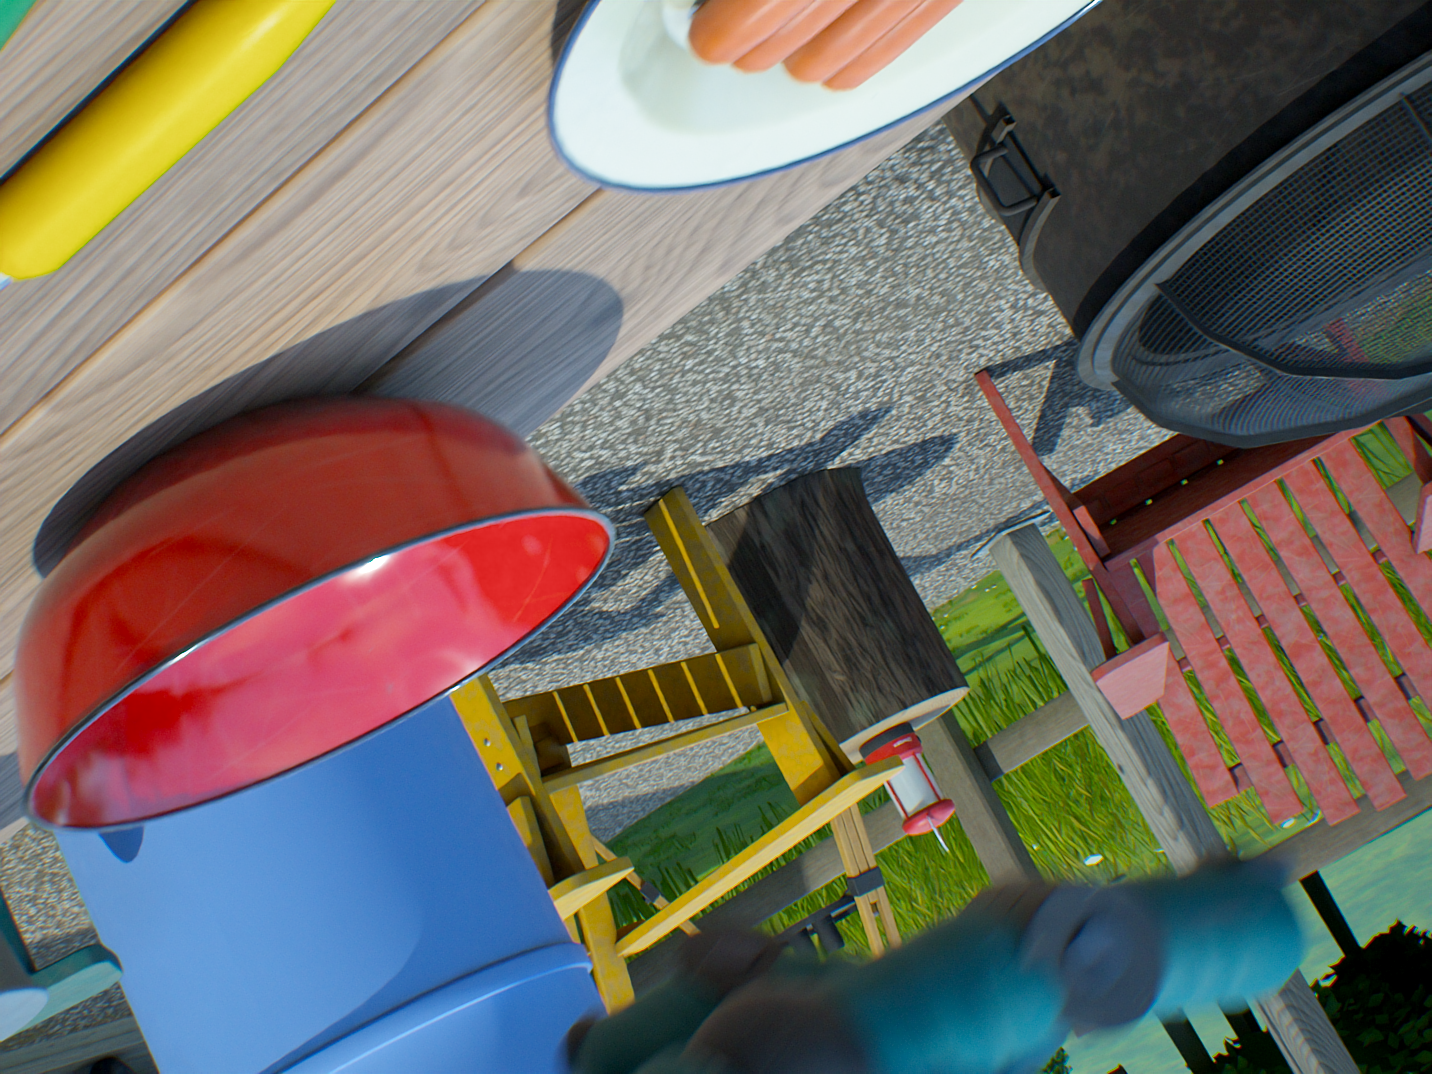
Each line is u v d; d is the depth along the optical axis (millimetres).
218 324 843
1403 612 4927
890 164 3361
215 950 2662
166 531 859
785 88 866
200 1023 2671
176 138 663
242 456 872
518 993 2675
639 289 1002
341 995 2621
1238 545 4916
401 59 739
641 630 5039
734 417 4047
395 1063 2600
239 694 1040
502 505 876
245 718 1040
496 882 2743
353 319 893
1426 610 4925
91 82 668
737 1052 220
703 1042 223
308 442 873
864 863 5051
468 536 1032
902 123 911
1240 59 2399
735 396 3950
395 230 844
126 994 2794
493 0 742
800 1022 220
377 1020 2607
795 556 4529
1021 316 4329
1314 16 2367
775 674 4125
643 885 5257
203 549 850
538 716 4502
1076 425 5275
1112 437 5550
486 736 3786
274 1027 2627
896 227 3601
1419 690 4947
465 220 864
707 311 3532
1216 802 4989
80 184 671
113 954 2601
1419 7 2335
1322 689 4952
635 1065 248
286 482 860
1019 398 4835
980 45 894
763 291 3571
